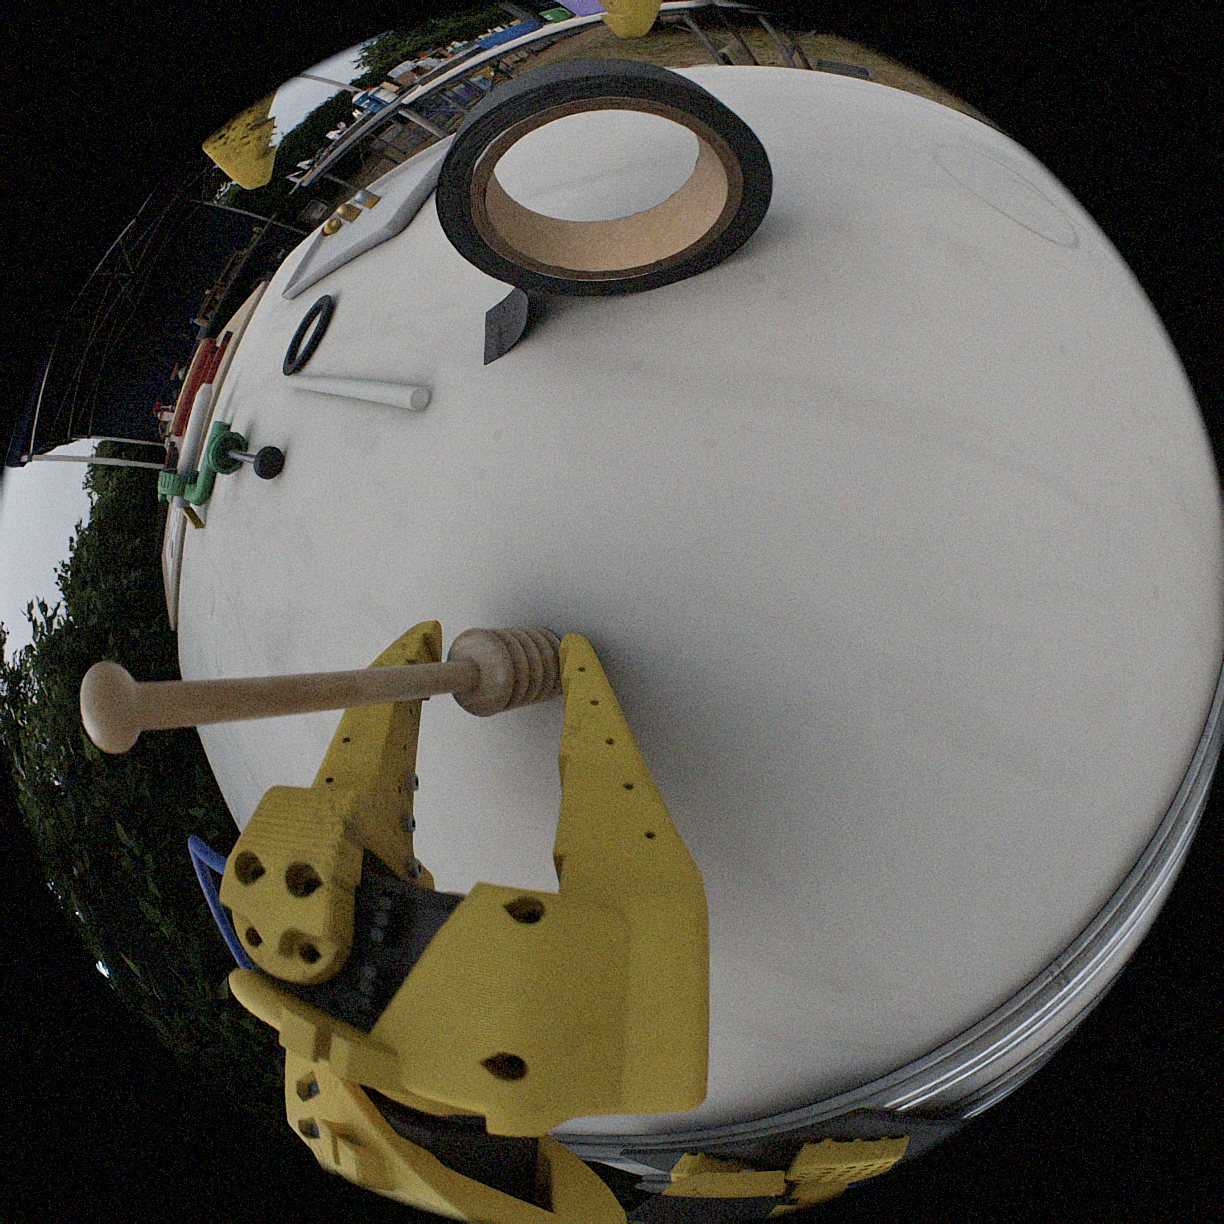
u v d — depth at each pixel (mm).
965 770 71
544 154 128
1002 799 65
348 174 2702
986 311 61
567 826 62
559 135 125
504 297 130
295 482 203
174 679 755
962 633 73
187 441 326
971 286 61
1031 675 64
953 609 74
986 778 68
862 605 84
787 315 88
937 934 67
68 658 370
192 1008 120
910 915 72
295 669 197
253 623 235
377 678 71
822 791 86
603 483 111
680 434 102
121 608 751
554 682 110
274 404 244
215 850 443
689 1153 64
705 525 100
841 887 82
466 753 134
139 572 824
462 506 134
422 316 153
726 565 97
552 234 92
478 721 131
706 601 100
